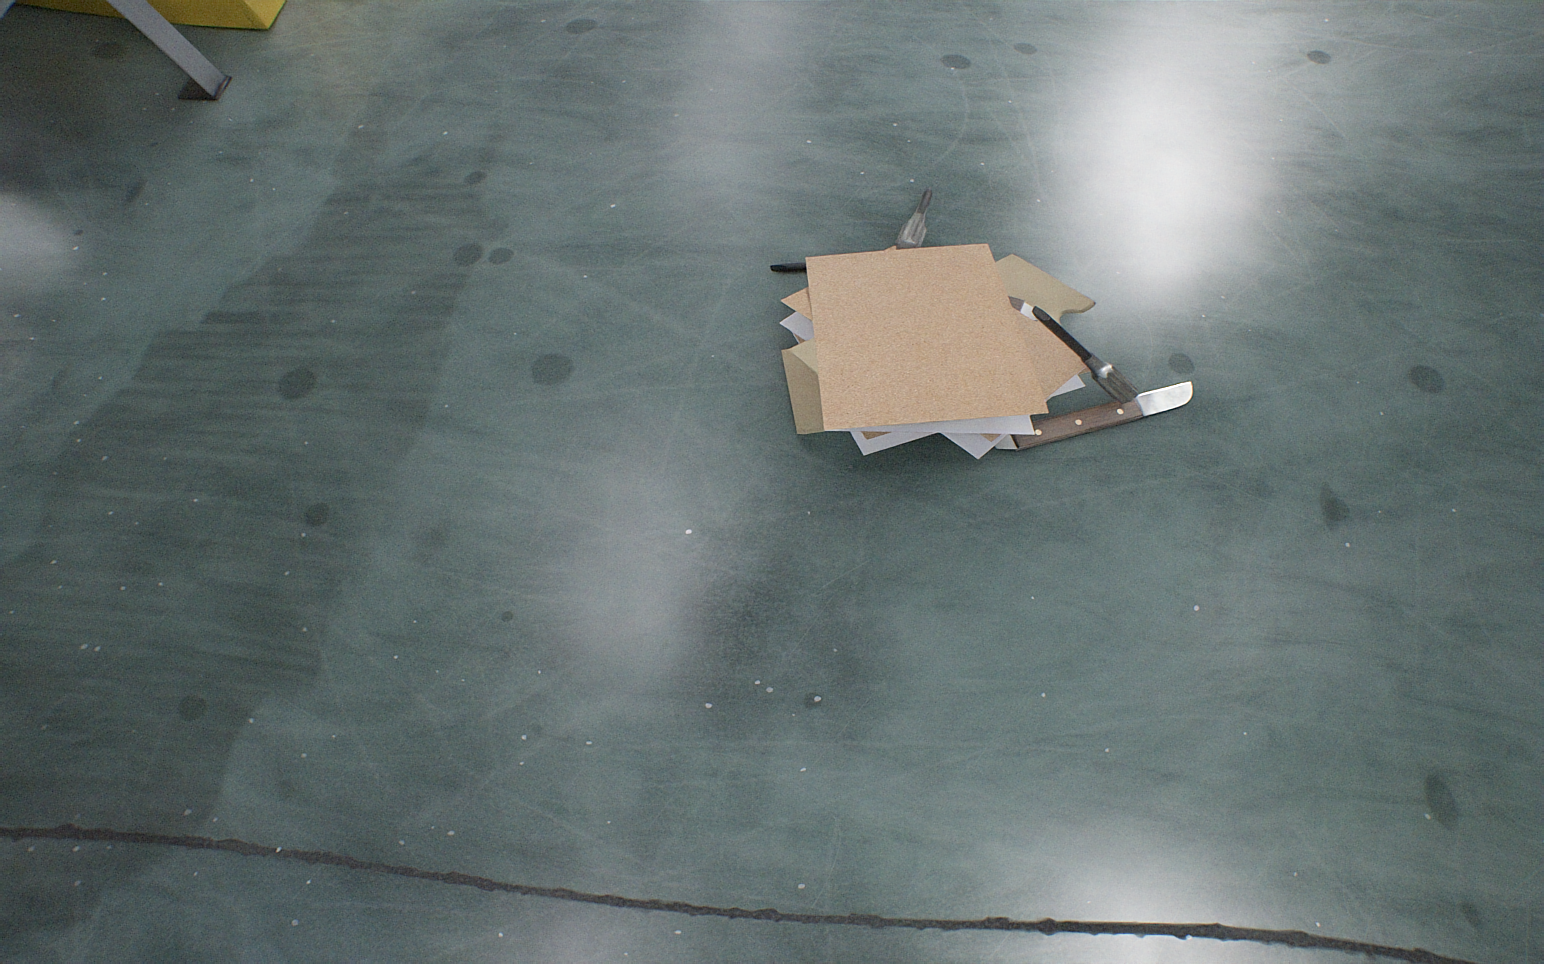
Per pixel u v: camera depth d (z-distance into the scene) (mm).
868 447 491
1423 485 478
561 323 529
